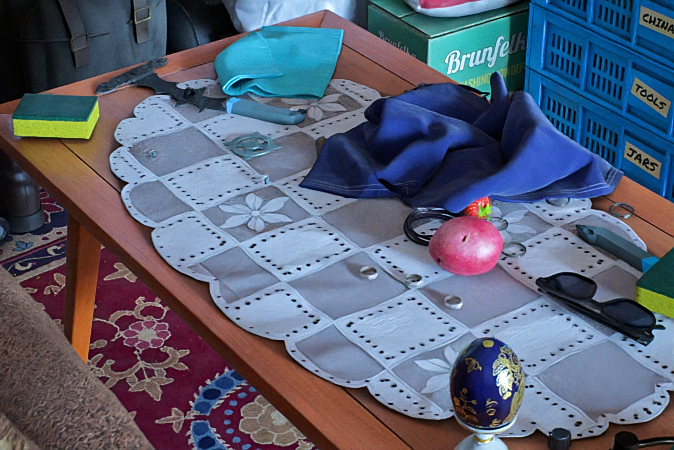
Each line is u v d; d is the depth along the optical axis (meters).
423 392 1.385
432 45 2.470
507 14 2.539
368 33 2.110
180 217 1.662
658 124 2.330
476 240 1.519
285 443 2.079
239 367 1.448
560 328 1.474
